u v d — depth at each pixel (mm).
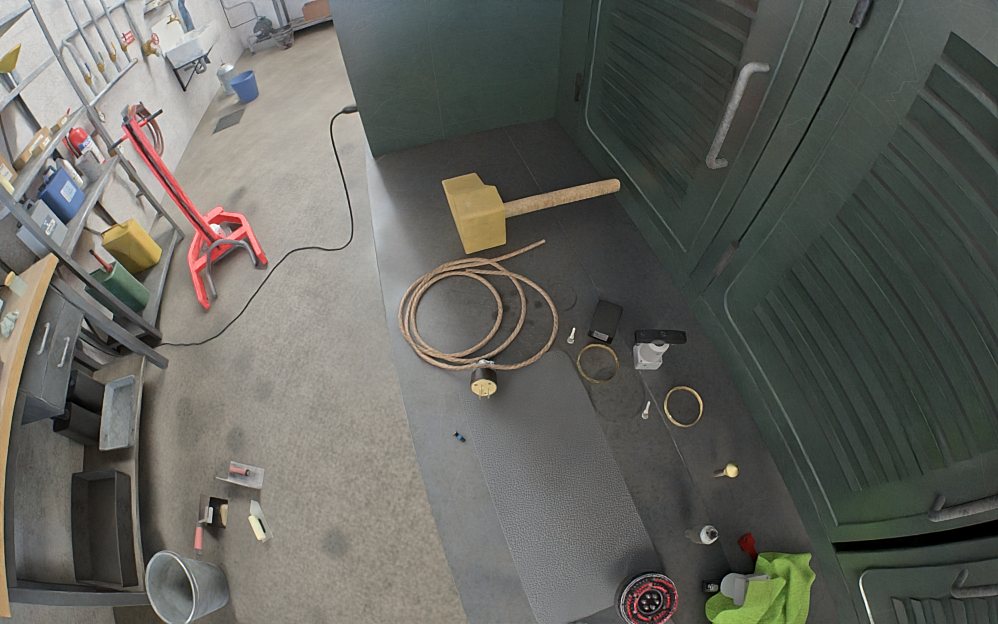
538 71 841
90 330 1271
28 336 589
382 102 775
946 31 125
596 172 842
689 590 380
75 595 389
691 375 567
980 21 92
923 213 205
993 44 90
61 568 534
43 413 639
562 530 440
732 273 506
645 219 706
